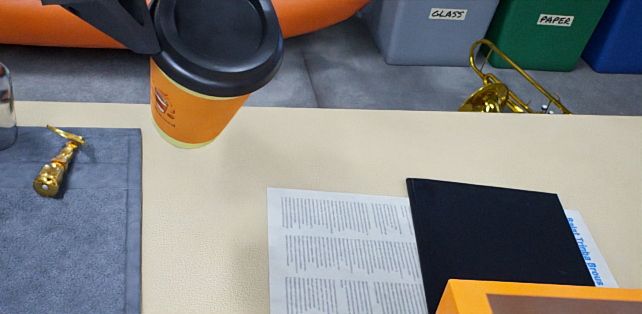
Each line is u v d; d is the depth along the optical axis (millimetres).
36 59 2079
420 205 648
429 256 598
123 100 1986
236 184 641
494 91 1978
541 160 742
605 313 340
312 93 2159
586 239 654
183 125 448
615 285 612
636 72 2565
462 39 2343
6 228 554
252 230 598
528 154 747
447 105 2221
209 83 392
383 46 2379
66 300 510
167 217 595
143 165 642
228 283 550
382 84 2260
